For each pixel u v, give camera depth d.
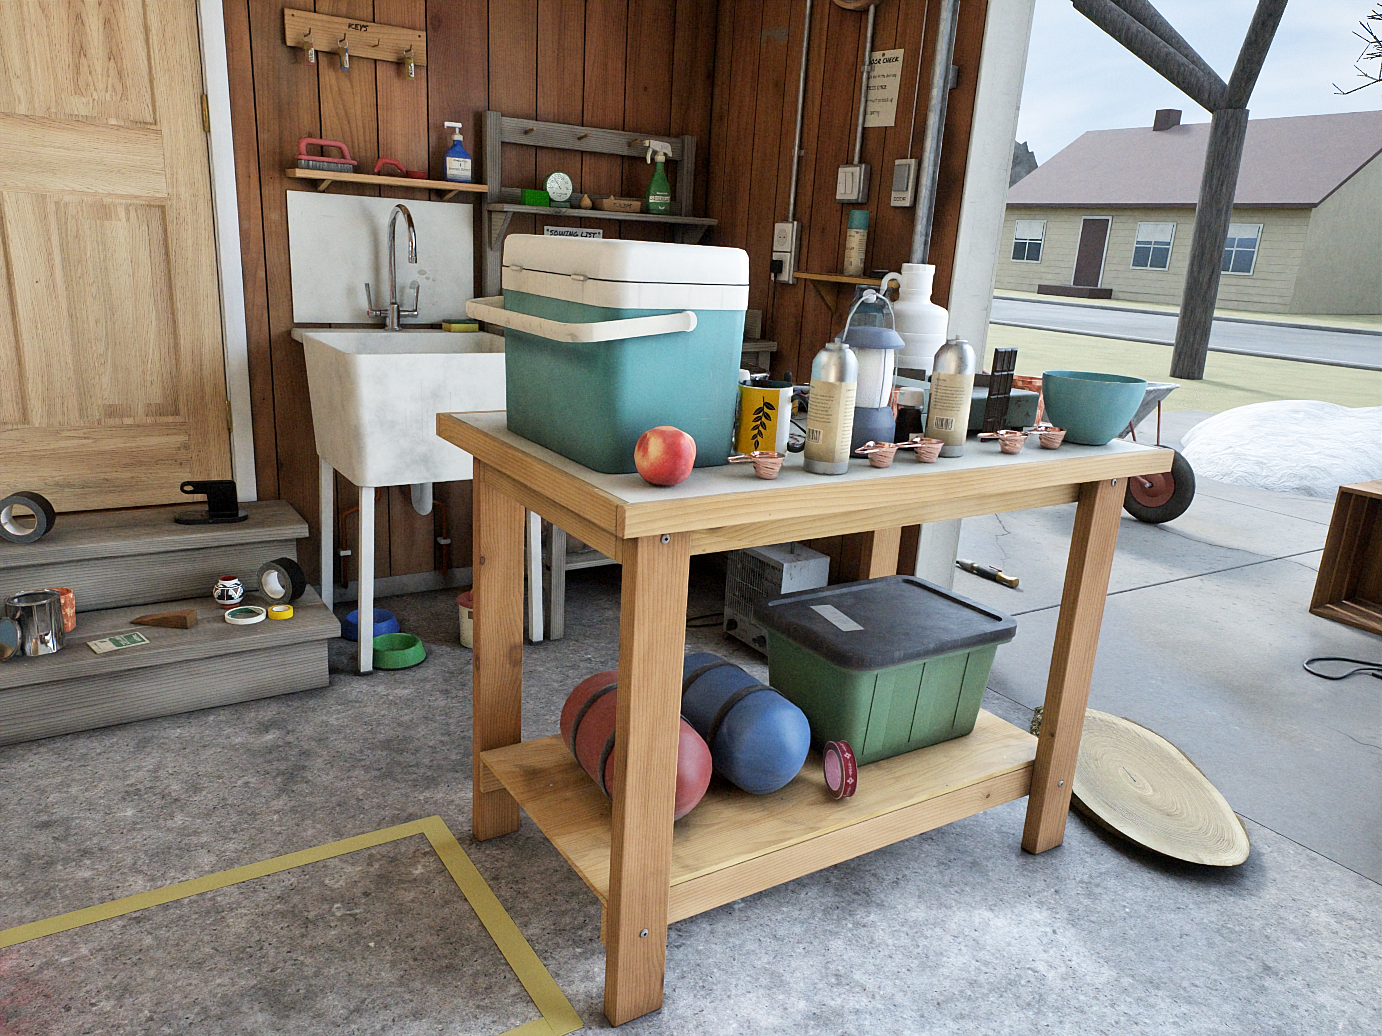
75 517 2.754
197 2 2.632
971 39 2.548
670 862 1.557
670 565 1.409
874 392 1.649
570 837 1.719
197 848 1.971
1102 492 1.901
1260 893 2.032
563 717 1.891
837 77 2.959
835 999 1.673
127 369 2.764
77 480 2.767
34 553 2.486
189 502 2.954
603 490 1.368
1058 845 2.143
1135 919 1.925
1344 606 3.739
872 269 2.915
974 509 1.779
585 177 3.310
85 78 2.555
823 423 1.512
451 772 2.286
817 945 1.797
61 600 2.441
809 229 3.127
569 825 1.753
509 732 2.006
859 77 2.885
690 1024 1.602
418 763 2.317
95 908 1.792
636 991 1.590
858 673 1.881
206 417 2.895
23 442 2.680
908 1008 1.664
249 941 1.730
